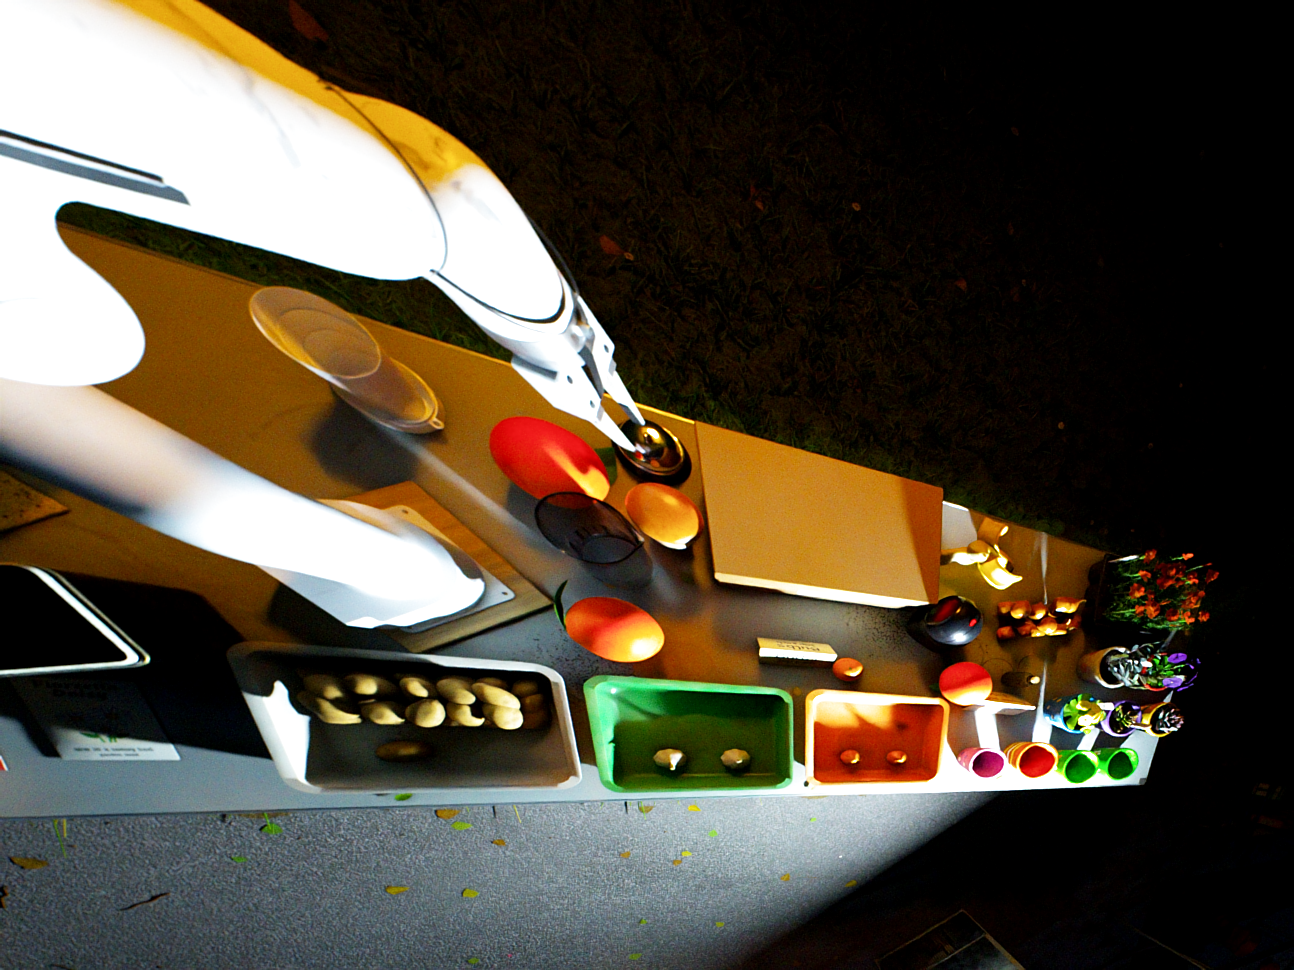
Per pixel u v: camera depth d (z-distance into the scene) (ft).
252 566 1.541
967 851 6.469
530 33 2.550
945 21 3.250
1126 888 8.711
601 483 1.683
